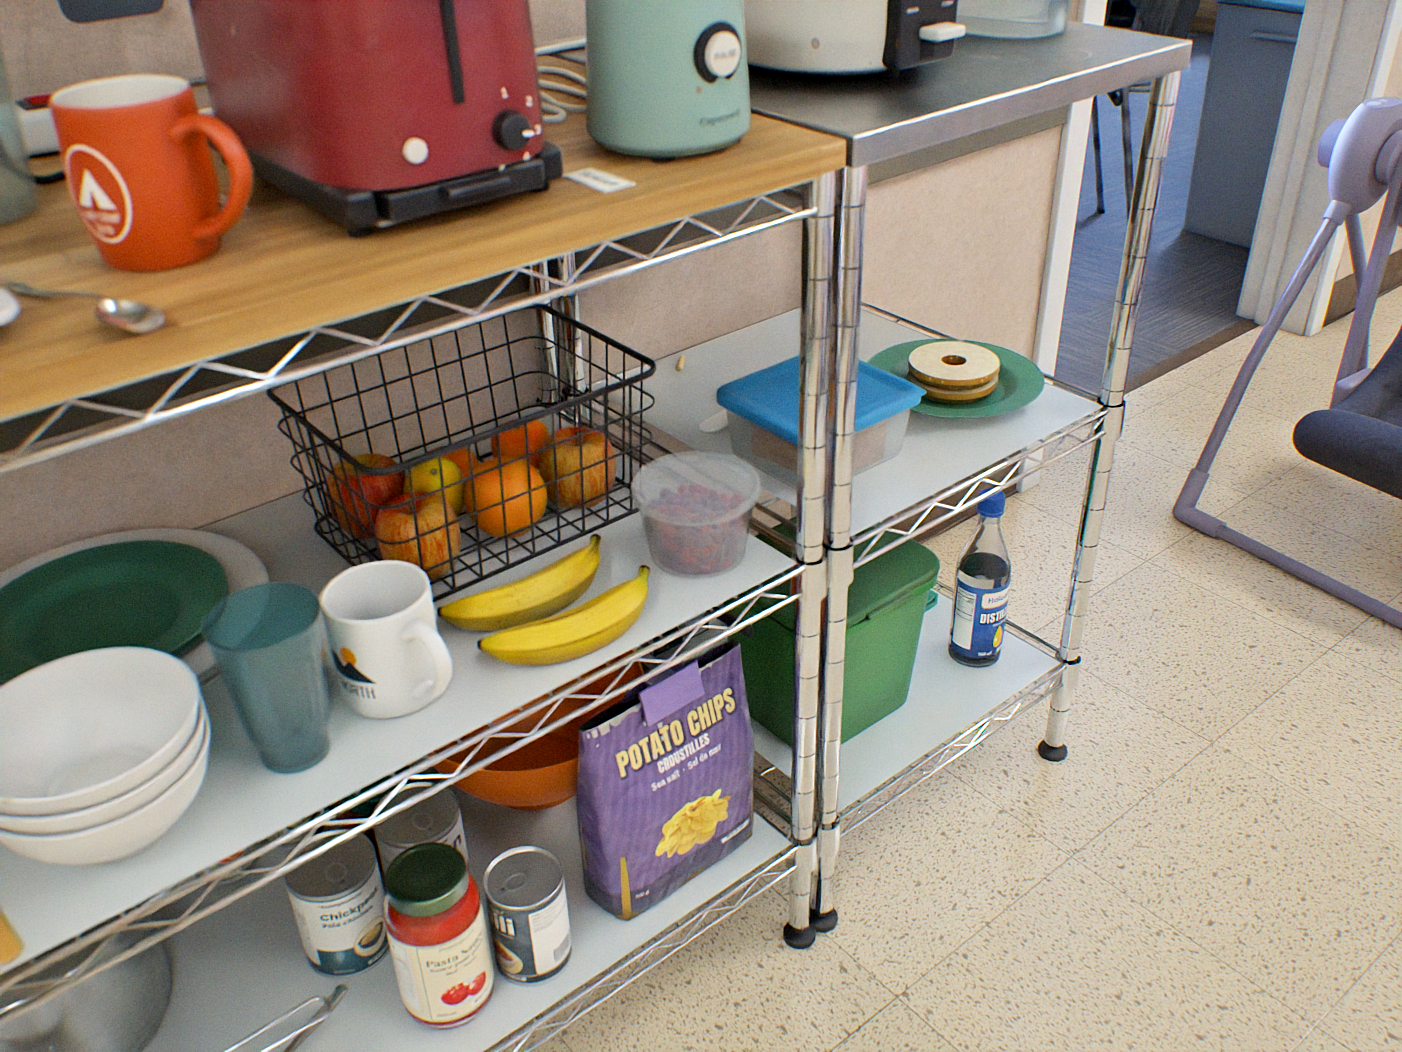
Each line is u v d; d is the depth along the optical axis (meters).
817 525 1.126
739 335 1.574
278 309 0.714
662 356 1.532
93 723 0.901
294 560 1.172
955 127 1.025
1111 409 1.387
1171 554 2.061
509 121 0.787
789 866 1.361
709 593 1.111
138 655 0.899
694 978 1.391
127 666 0.903
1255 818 1.571
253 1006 1.188
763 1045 1.320
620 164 0.909
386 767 0.936
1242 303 2.832
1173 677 1.801
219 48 0.833
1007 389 1.411
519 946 1.168
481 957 1.144
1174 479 2.260
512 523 1.151
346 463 1.183
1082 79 1.107
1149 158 1.244
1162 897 1.471
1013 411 1.385
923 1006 1.355
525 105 0.805
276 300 0.711
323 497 1.222
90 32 1.022
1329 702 1.749
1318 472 2.268
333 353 1.275
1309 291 2.704
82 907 0.832
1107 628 1.900
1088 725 1.721
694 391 1.446
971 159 1.794
